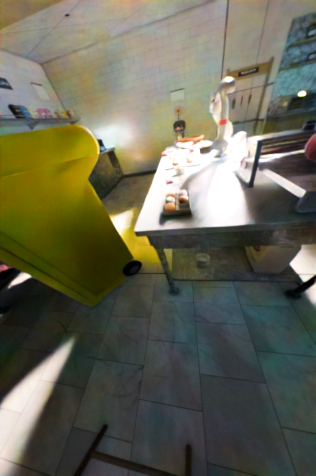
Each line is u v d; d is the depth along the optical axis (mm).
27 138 529
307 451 578
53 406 801
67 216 761
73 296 1022
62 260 856
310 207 512
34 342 1083
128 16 2021
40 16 1725
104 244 1033
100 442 680
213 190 754
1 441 734
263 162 646
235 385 747
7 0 1345
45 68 2735
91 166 727
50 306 1302
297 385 713
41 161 583
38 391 861
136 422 708
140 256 1604
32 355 1017
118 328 1059
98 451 662
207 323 987
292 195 591
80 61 2626
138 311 1131
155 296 1205
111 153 3791
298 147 626
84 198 794
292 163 579
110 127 3369
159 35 2331
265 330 903
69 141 612
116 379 843
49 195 666
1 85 2068
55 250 801
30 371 945
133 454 640
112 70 2674
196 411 703
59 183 670
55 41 2198
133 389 799
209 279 1016
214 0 2061
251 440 618
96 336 1042
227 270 1048
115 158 3881
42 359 987
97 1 1692
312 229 522
